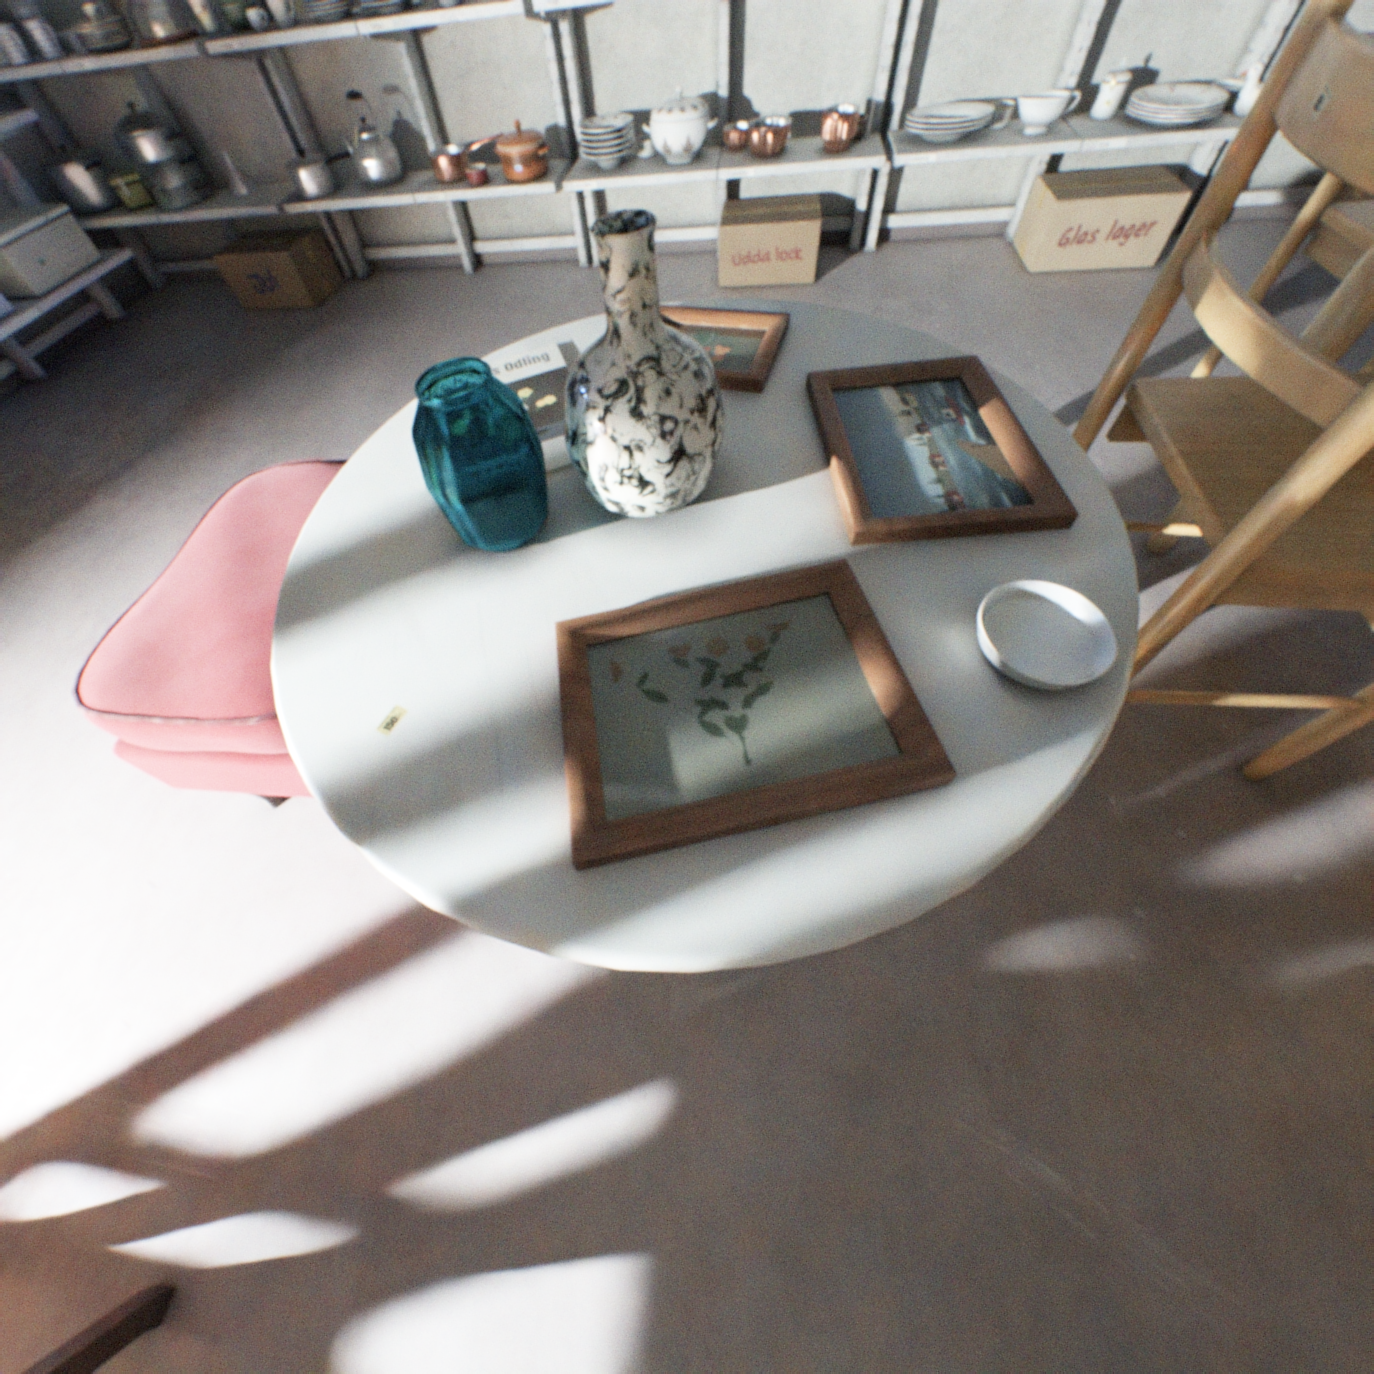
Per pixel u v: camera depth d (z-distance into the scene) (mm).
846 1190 690
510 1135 751
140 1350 670
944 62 1836
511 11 1637
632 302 412
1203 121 1675
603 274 405
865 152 1809
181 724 710
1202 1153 678
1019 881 867
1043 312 1808
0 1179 778
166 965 919
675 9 1826
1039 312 1811
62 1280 712
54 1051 863
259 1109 795
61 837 1072
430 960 885
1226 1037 737
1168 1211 653
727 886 344
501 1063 798
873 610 454
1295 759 853
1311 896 818
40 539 1632
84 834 1070
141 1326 657
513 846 371
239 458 1777
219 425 1908
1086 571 455
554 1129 751
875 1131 718
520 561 526
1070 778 361
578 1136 744
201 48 1808
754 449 589
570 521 552
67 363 2321
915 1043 766
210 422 1926
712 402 465
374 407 1876
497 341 2061
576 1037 807
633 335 429
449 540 553
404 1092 790
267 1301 683
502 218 2351
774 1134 726
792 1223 678
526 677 449
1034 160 1955
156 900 983
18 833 1086
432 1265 687
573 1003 832
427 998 854
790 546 503
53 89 2216
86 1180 768
